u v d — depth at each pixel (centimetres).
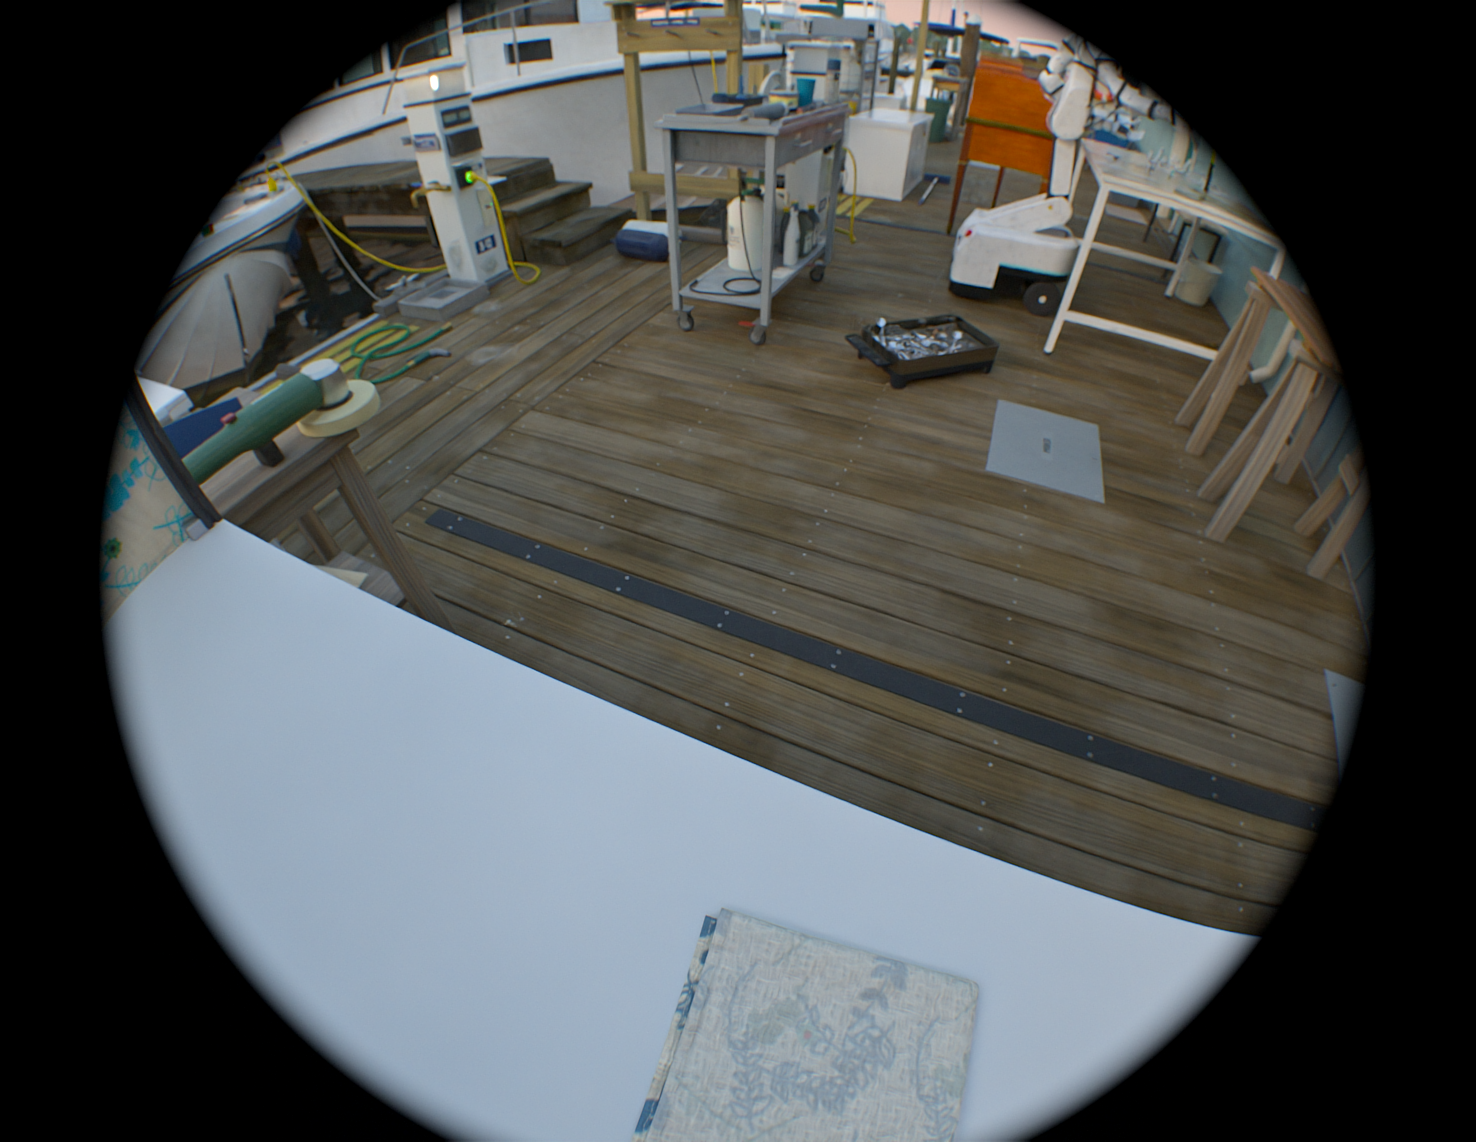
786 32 517.8
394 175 339.4
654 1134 23.7
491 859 33.5
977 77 299.7
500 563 153.7
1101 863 100.0
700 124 184.3
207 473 72.5
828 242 282.7
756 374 226.8
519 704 41.1
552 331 255.7
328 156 420.0
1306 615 141.5
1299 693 123.9
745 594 146.6
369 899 31.4
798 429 199.6
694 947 30.5
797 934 30.2
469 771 37.4
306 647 44.1
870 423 202.7
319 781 36.4
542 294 288.5
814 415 206.0
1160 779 110.7
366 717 40.0
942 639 137.0
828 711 123.4
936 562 155.0
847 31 497.1
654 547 158.3
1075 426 204.1
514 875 32.9
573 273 310.2
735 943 30.1
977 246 261.5
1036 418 206.9
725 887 32.8
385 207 337.2
